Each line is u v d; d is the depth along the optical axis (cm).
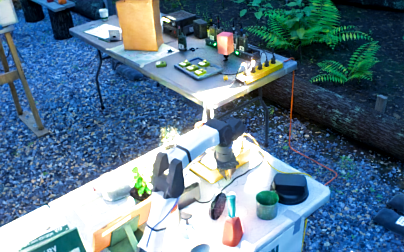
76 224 167.8
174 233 161.4
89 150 338.3
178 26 295.6
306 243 248.9
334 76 413.0
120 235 154.4
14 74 352.4
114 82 434.5
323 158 313.5
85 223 167.8
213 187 181.9
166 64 286.7
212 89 254.1
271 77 266.0
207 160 185.1
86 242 159.8
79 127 367.8
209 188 181.5
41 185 304.5
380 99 330.6
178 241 158.0
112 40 328.8
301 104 344.5
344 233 253.7
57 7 511.2
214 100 241.9
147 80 433.5
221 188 181.1
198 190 172.4
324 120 332.8
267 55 290.1
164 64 282.7
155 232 132.3
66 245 118.9
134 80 429.0
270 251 160.1
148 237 132.8
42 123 376.1
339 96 331.6
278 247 163.1
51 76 455.5
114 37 327.1
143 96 407.5
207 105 242.5
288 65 275.6
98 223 167.7
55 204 178.1
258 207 162.6
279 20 504.6
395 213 254.0
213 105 242.0
